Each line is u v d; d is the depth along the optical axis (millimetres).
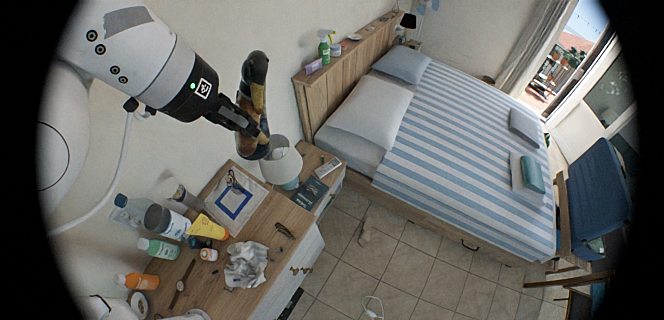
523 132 1226
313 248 881
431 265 1223
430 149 1174
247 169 879
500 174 1067
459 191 1006
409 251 1293
